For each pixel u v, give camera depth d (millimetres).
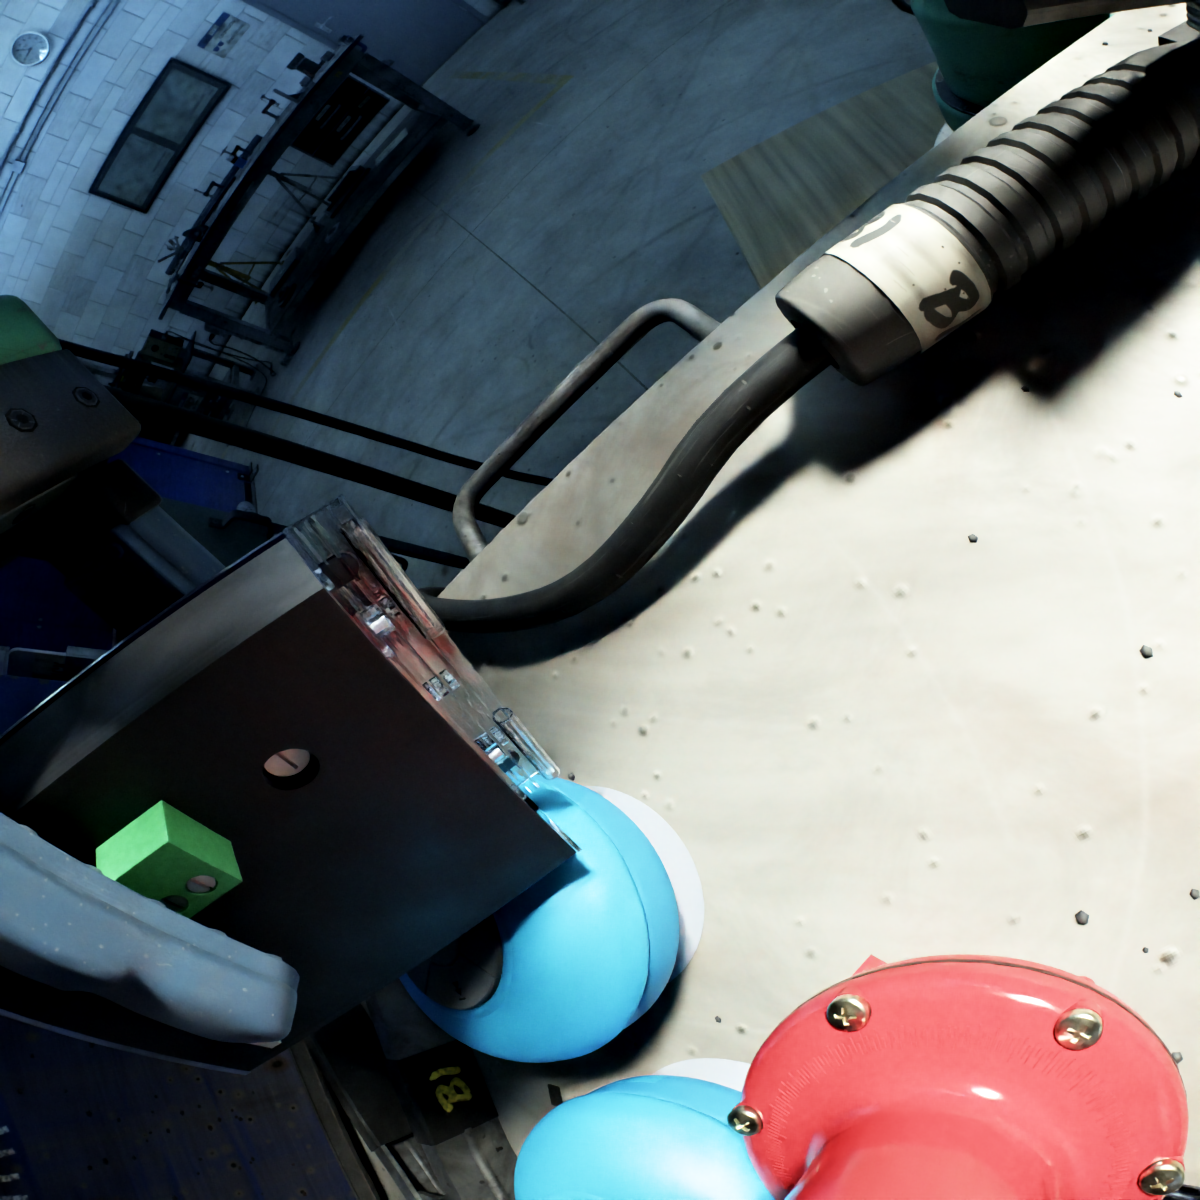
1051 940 96
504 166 2177
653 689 172
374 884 86
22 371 60
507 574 220
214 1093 220
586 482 203
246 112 3234
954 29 151
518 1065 177
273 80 3086
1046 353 114
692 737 161
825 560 146
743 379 138
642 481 187
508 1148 170
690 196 1434
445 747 82
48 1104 160
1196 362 91
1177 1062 69
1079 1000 60
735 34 1438
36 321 63
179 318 4551
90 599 81
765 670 151
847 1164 53
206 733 61
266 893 74
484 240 2099
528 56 2440
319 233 3131
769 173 395
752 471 163
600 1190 89
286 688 64
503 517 426
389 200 3013
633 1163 90
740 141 1349
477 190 2273
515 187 2060
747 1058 130
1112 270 103
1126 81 69
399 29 3068
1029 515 115
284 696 65
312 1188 205
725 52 1453
